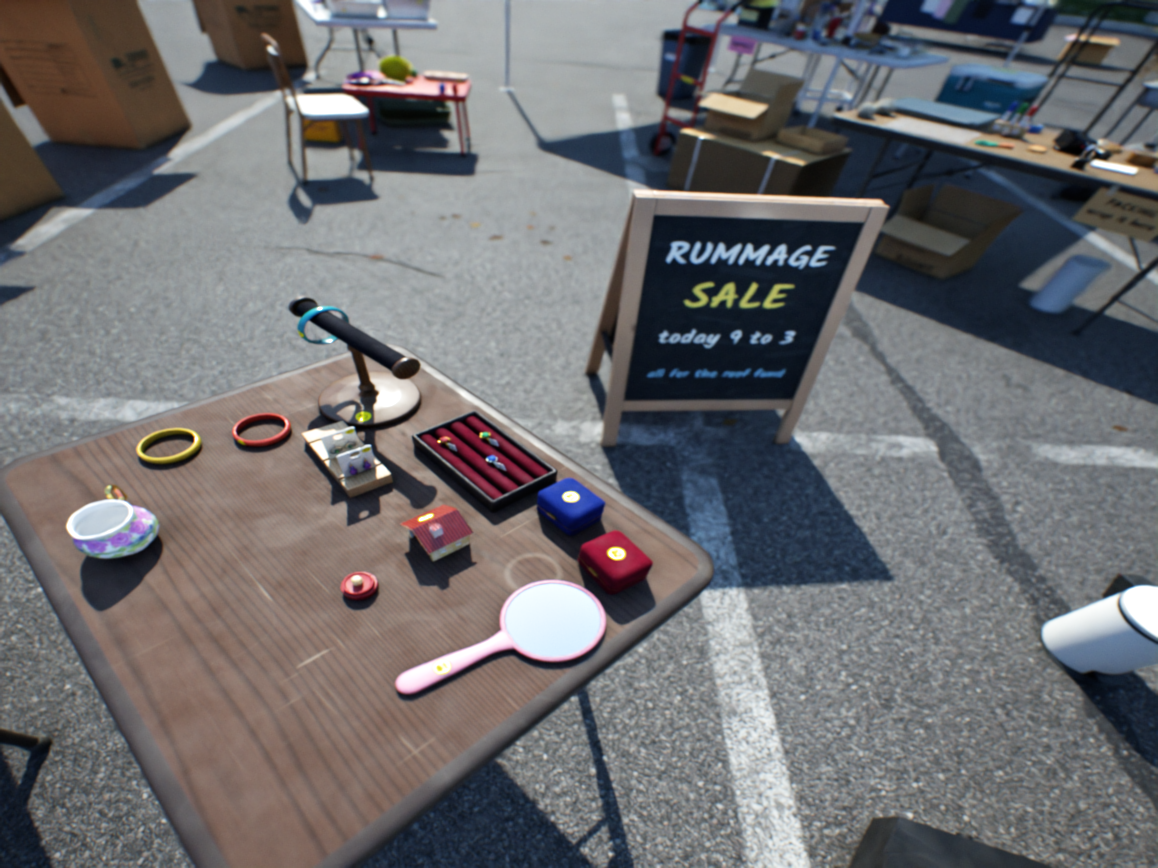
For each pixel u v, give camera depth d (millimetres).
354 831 510
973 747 1242
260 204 3097
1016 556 1649
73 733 1138
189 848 493
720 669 1334
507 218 3190
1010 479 1892
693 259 1466
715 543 1608
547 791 1122
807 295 1570
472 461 834
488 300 2509
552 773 1146
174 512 753
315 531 747
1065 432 2104
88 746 1123
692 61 5422
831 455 1917
